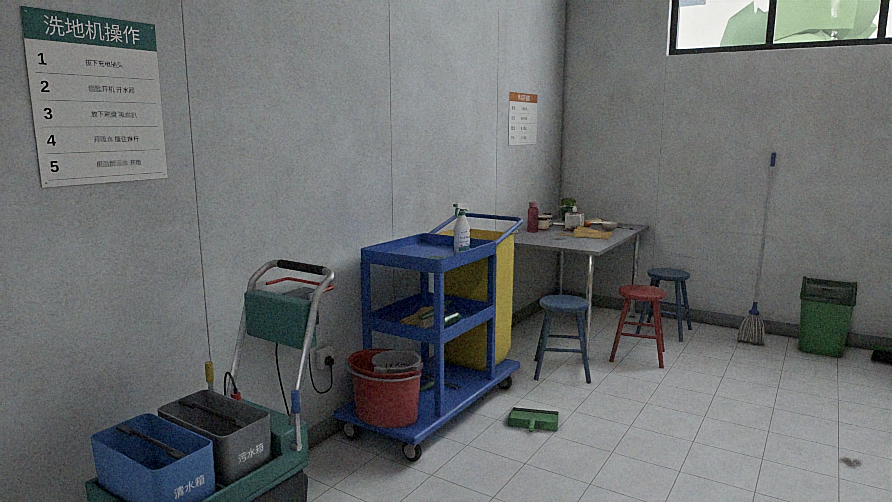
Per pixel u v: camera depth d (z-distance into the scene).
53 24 1.680
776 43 4.065
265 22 2.311
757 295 4.146
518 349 4.049
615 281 4.906
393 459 2.696
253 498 1.797
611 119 4.699
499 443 2.834
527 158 4.430
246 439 1.777
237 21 2.204
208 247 2.208
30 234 1.696
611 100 4.674
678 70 4.372
